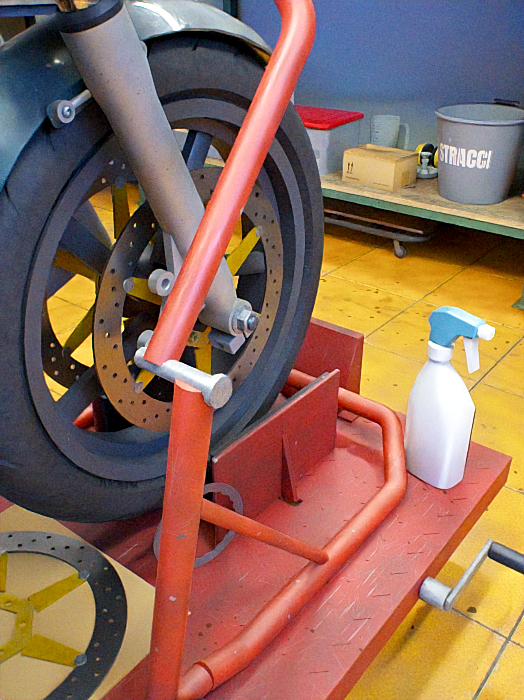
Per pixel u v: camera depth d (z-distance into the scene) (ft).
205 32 2.484
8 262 1.959
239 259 2.766
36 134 1.951
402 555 2.963
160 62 2.185
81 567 2.863
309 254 3.243
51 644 2.535
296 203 3.053
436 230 7.722
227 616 2.679
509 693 3.108
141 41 2.009
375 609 2.711
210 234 1.630
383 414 3.500
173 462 1.652
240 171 1.639
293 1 1.662
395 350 5.930
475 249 8.106
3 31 9.077
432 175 7.712
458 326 2.996
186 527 1.736
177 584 1.827
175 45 2.245
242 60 2.498
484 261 7.769
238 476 2.924
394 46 8.723
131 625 2.625
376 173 7.357
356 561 2.932
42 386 2.231
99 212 9.309
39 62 1.930
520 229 6.446
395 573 2.870
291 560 2.936
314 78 9.617
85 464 2.494
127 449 2.798
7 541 2.992
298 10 1.658
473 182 6.774
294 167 2.962
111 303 2.289
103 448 2.680
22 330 2.111
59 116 1.869
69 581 2.797
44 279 2.111
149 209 2.296
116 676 2.435
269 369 3.294
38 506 2.415
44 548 2.957
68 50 1.961
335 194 7.593
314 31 1.687
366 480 3.400
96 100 1.896
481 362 5.752
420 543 3.025
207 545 3.011
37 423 2.278
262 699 2.374
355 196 7.441
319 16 9.213
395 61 8.789
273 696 2.384
